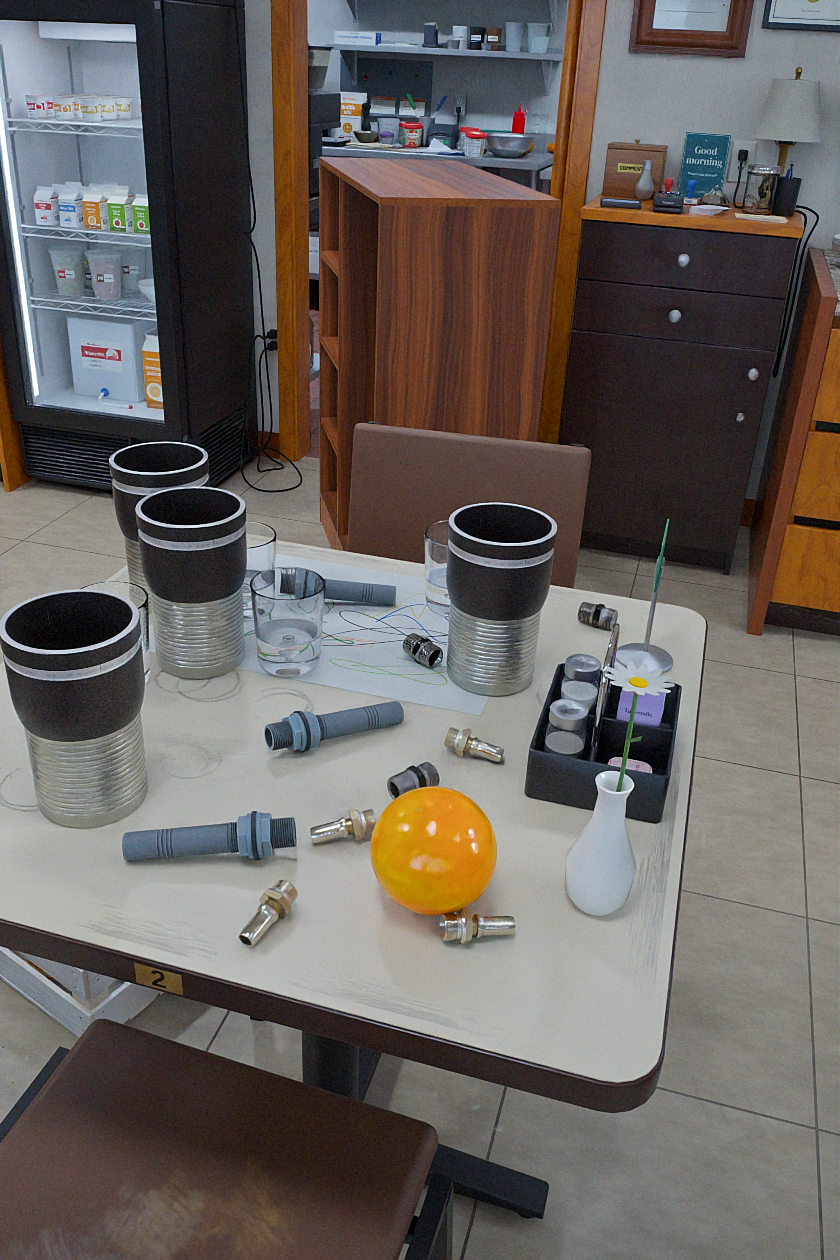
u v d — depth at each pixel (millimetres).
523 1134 1510
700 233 2768
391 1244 910
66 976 1550
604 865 829
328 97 3841
